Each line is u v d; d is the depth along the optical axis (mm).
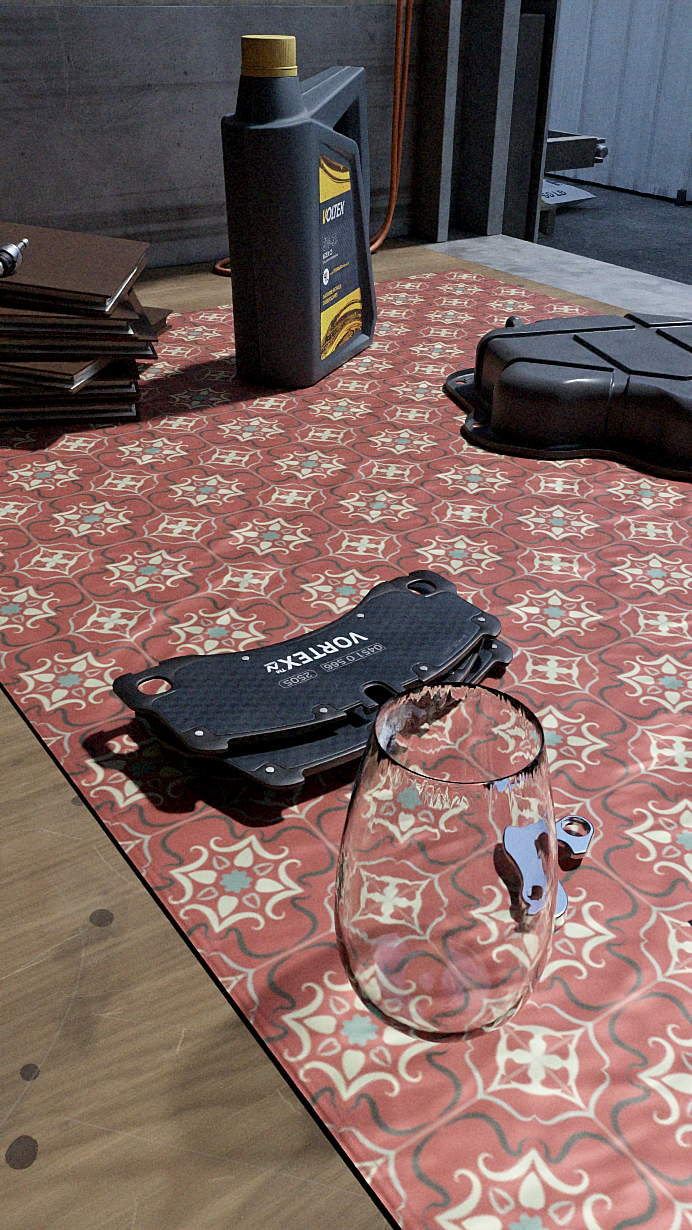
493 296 1320
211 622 652
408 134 1546
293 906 455
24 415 932
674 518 787
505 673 609
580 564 723
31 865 476
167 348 1119
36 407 915
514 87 1581
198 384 1024
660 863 480
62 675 600
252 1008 410
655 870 477
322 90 966
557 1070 389
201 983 422
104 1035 401
